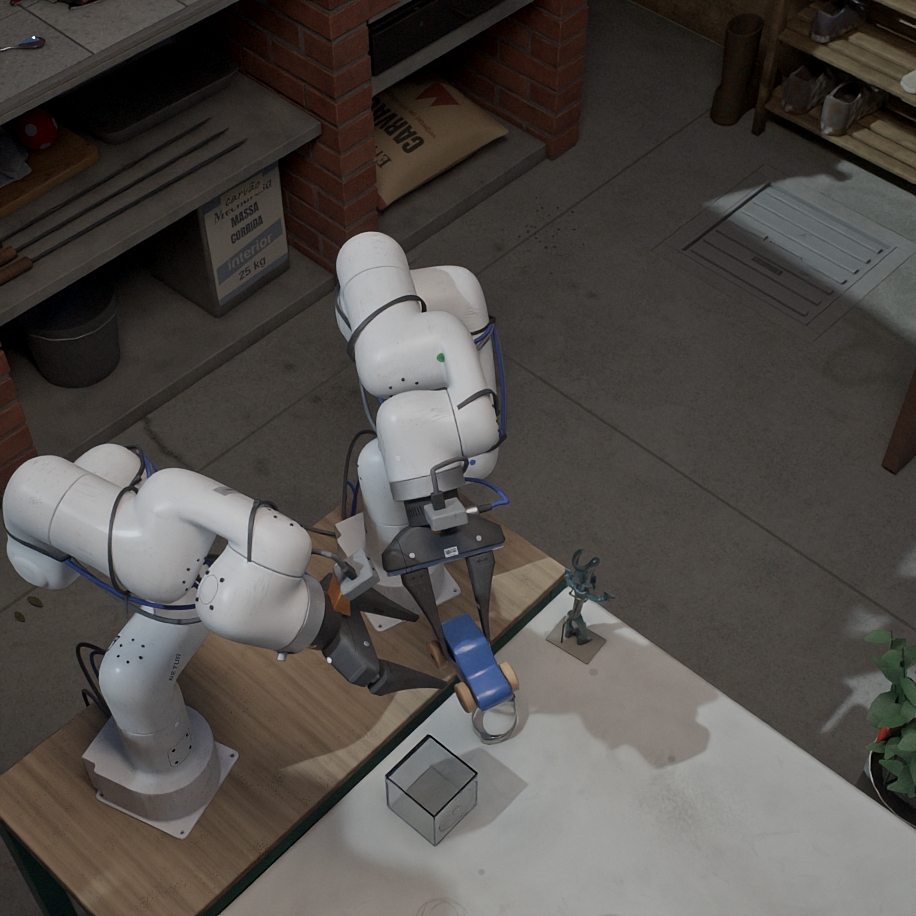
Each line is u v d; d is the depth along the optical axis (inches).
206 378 124.68
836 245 135.63
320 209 125.93
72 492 52.67
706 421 121.25
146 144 115.85
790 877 65.90
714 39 157.03
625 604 109.21
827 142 145.72
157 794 65.61
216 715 71.60
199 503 51.46
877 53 135.67
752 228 137.23
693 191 140.81
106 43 95.43
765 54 153.21
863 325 128.65
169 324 126.43
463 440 57.62
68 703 103.79
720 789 68.78
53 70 93.47
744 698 103.87
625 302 130.63
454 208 136.77
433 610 58.83
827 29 135.10
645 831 67.39
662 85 152.15
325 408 122.34
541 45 135.07
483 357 66.53
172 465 118.31
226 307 126.66
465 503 80.28
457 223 137.82
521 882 65.79
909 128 140.66
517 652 73.82
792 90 140.30
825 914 64.76
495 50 140.26
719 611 108.77
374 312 59.95
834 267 134.12
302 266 131.26
